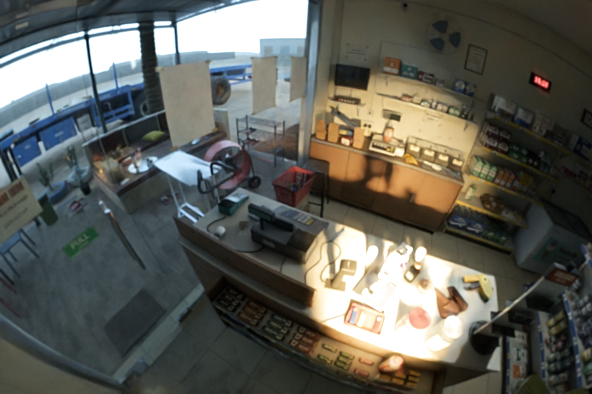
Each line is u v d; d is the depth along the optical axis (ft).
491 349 2.053
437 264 3.616
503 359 3.636
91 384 2.078
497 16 4.170
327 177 9.035
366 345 2.800
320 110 9.088
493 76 5.500
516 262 6.800
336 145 8.317
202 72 3.530
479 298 2.905
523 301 1.663
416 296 3.090
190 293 5.822
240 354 4.544
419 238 8.230
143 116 17.647
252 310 3.472
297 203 7.104
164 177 9.763
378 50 7.211
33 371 0.974
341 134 8.819
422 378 2.443
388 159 7.610
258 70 4.934
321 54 7.334
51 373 1.308
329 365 2.782
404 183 7.796
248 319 3.323
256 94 5.234
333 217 9.125
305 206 7.988
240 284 3.542
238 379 3.989
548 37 3.300
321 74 7.949
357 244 4.043
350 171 8.729
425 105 7.019
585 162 4.255
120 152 9.483
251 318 3.345
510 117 5.180
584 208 4.858
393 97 7.462
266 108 5.849
